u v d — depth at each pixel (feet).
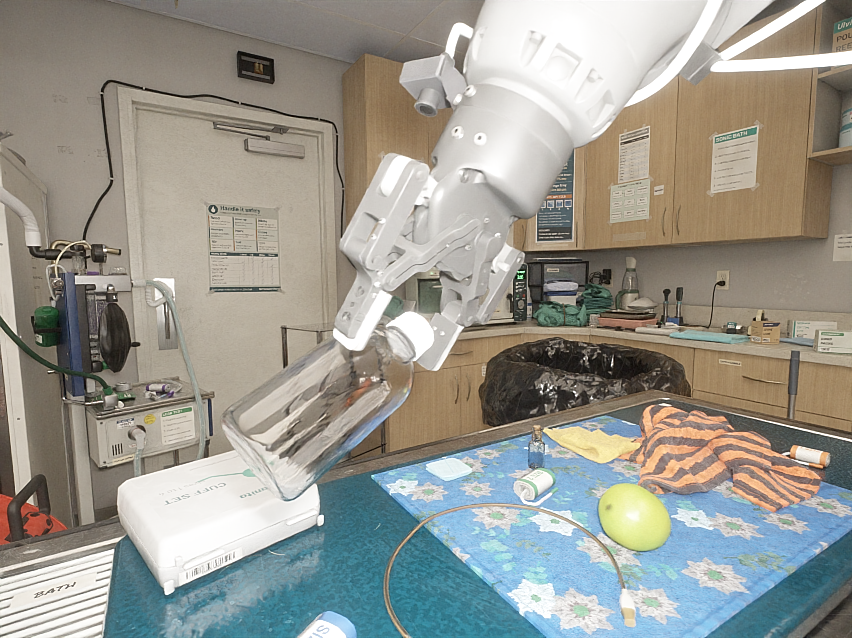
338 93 9.036
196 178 8.049
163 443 5.334
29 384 5.062
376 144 8.390
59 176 6.860
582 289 10.853
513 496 1.986
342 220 9.245
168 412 5.353
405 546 1.650
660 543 1.517
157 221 7.786
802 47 6.770
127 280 5.244
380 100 8.366
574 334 9.196
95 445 4.982
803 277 7.804
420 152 8.895
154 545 1.425
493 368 5.341
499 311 9.544
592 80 0.779
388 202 0.746
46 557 1.767
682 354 7.603
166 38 7.445
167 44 7.458
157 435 5.285
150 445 5.239
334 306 9.292
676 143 8.417
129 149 7.263
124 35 7.148
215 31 7.812
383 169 0.771
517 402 4.633
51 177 6.812
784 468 2.094
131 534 1.642
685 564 1.512
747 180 7.478
